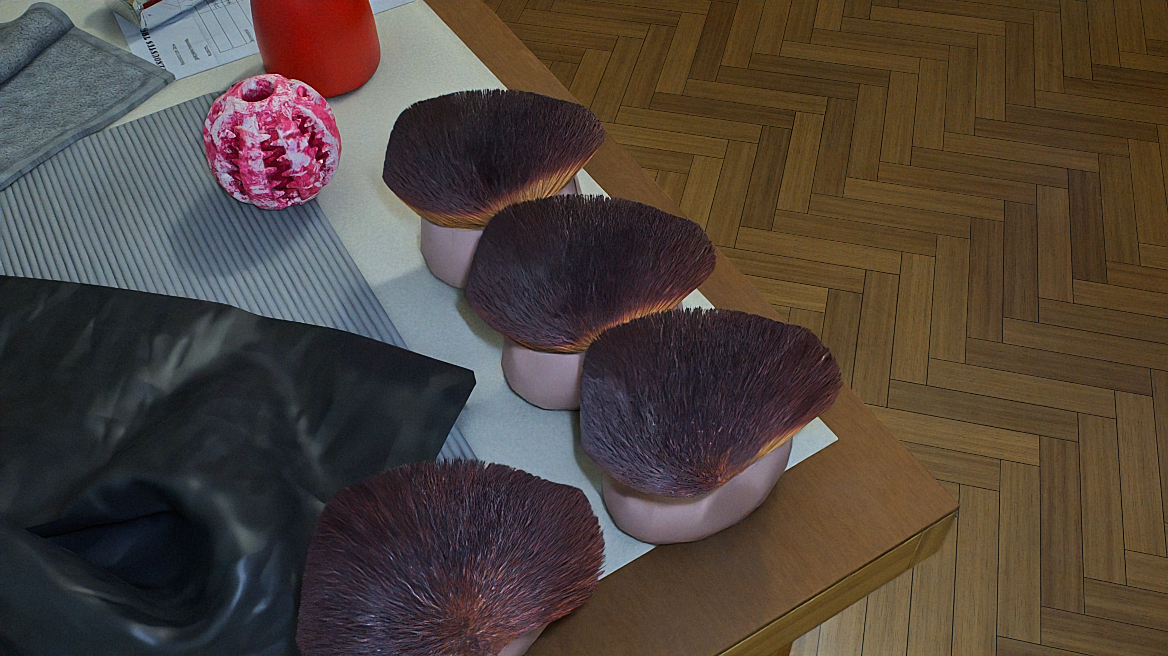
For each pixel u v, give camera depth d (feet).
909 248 5.415
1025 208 5.571
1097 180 5.689
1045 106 6.091
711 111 6.151
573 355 1.507
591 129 1.671
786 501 1.511
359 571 1.160
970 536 4.374
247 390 1.578
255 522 1.350
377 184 1.958
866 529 1.478
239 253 1.836
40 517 1.424
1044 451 4.622
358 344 1.660
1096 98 6.123
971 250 5.393
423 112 1.667
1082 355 4.947
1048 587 4.218
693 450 1.301
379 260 1.835
